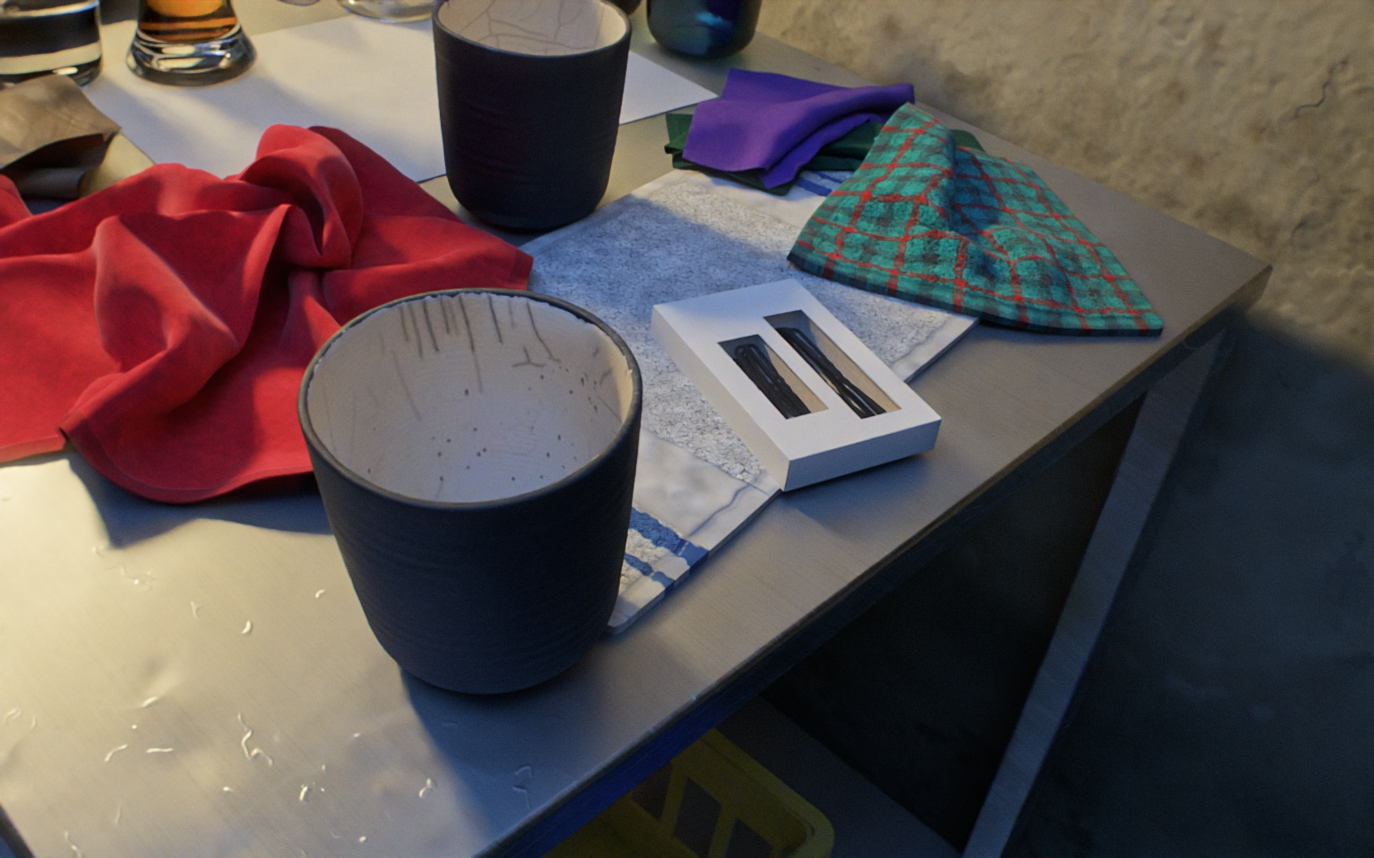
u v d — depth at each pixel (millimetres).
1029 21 713
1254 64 633
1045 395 522
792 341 523
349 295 485
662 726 364
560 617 336
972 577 911
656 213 599
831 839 807
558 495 301
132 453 418
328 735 346
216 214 478
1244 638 768
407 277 492
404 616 329
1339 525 696
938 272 569
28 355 449
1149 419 701
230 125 634
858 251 583
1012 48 728
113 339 450
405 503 294
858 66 810
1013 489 494
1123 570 753
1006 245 596
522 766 346
